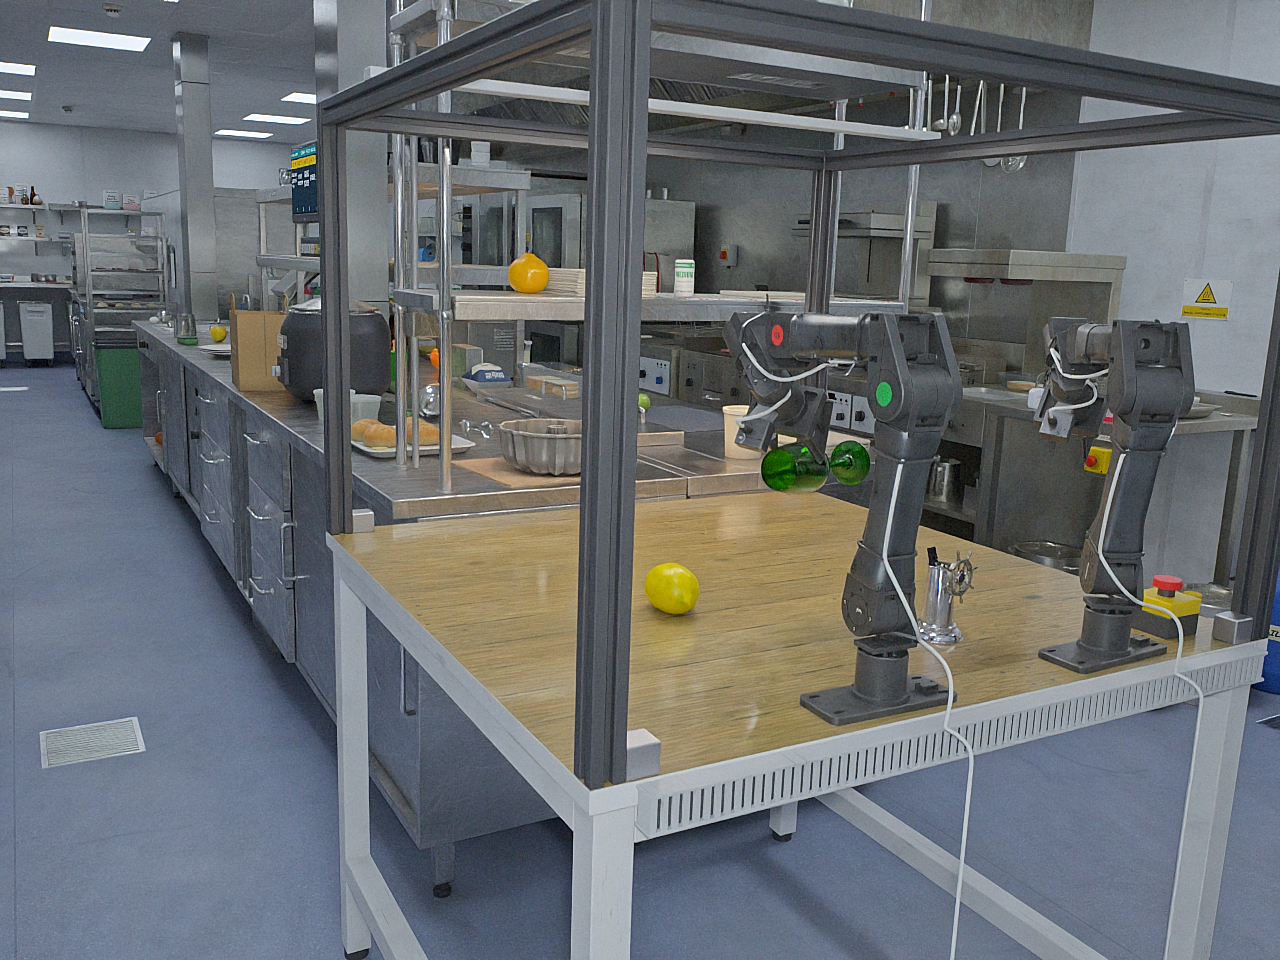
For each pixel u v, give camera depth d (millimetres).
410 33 2237
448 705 2241
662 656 1436
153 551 4940
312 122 10982
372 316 3388
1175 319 4274
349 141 3590
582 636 1059
